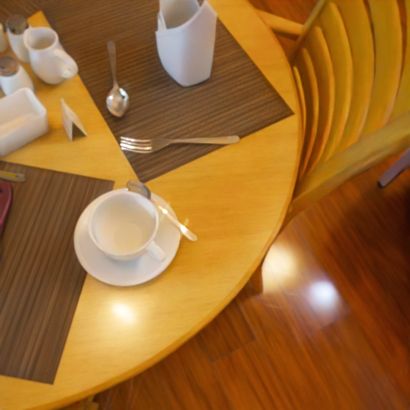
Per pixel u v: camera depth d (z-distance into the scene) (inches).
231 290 22.06
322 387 46.61
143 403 44.74
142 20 29.98
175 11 26.76
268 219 23.96
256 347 47.97
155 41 29.20
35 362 19.90
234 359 47.26
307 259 52.97
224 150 25.77
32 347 20.18
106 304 21.32
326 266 52.74
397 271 53.08
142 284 21.88
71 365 19.99
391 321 50.29
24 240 22.43
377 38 24.56
